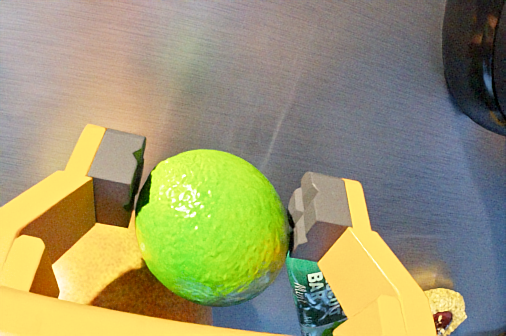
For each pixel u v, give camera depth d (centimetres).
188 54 13.0
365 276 8.3
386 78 14.8
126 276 10.5
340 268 9.0
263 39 13.1
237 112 14.6
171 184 8.1
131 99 13.5
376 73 14.6
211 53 13.1
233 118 14.7
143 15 12.0
